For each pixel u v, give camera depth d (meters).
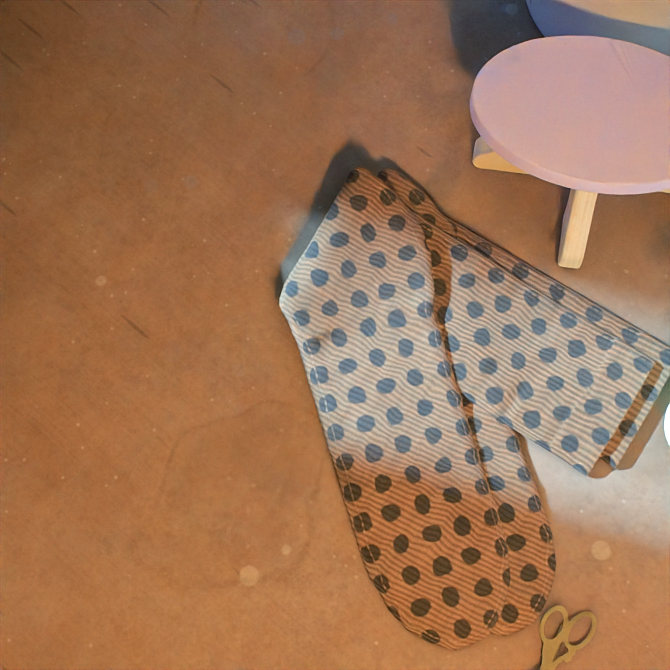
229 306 0.533
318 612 0.495
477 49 0.569
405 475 0.505
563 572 0.500
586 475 0.509
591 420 0.512
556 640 0.488
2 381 0.523
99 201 0.547
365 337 0.519
